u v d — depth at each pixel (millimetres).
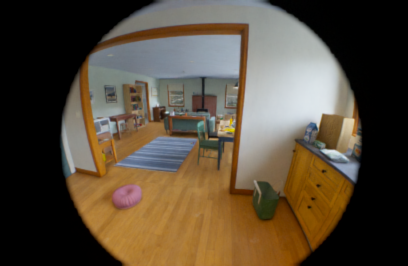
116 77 4405
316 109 1451
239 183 1887
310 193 1234
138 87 5514
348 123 1057
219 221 1488
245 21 1245
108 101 4173
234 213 1603
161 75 6248
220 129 2660
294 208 1489
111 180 2110
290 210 1622
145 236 1249
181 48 2653
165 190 1975
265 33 1263
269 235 1301
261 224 1441
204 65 4227
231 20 1257
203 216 1551
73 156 2130
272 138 1626
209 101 7730
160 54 3015
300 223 1401
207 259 1076
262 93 1472
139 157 2995
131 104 5227
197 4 1202
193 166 2697
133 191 1690
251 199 1840
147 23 1334
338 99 1373
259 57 1353
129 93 4815
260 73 1406
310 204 1197
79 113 1809
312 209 1152
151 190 1956
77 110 1803
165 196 1852
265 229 1375
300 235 1261
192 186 2092
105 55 2630
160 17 1302
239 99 1511
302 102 1448
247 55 1346
